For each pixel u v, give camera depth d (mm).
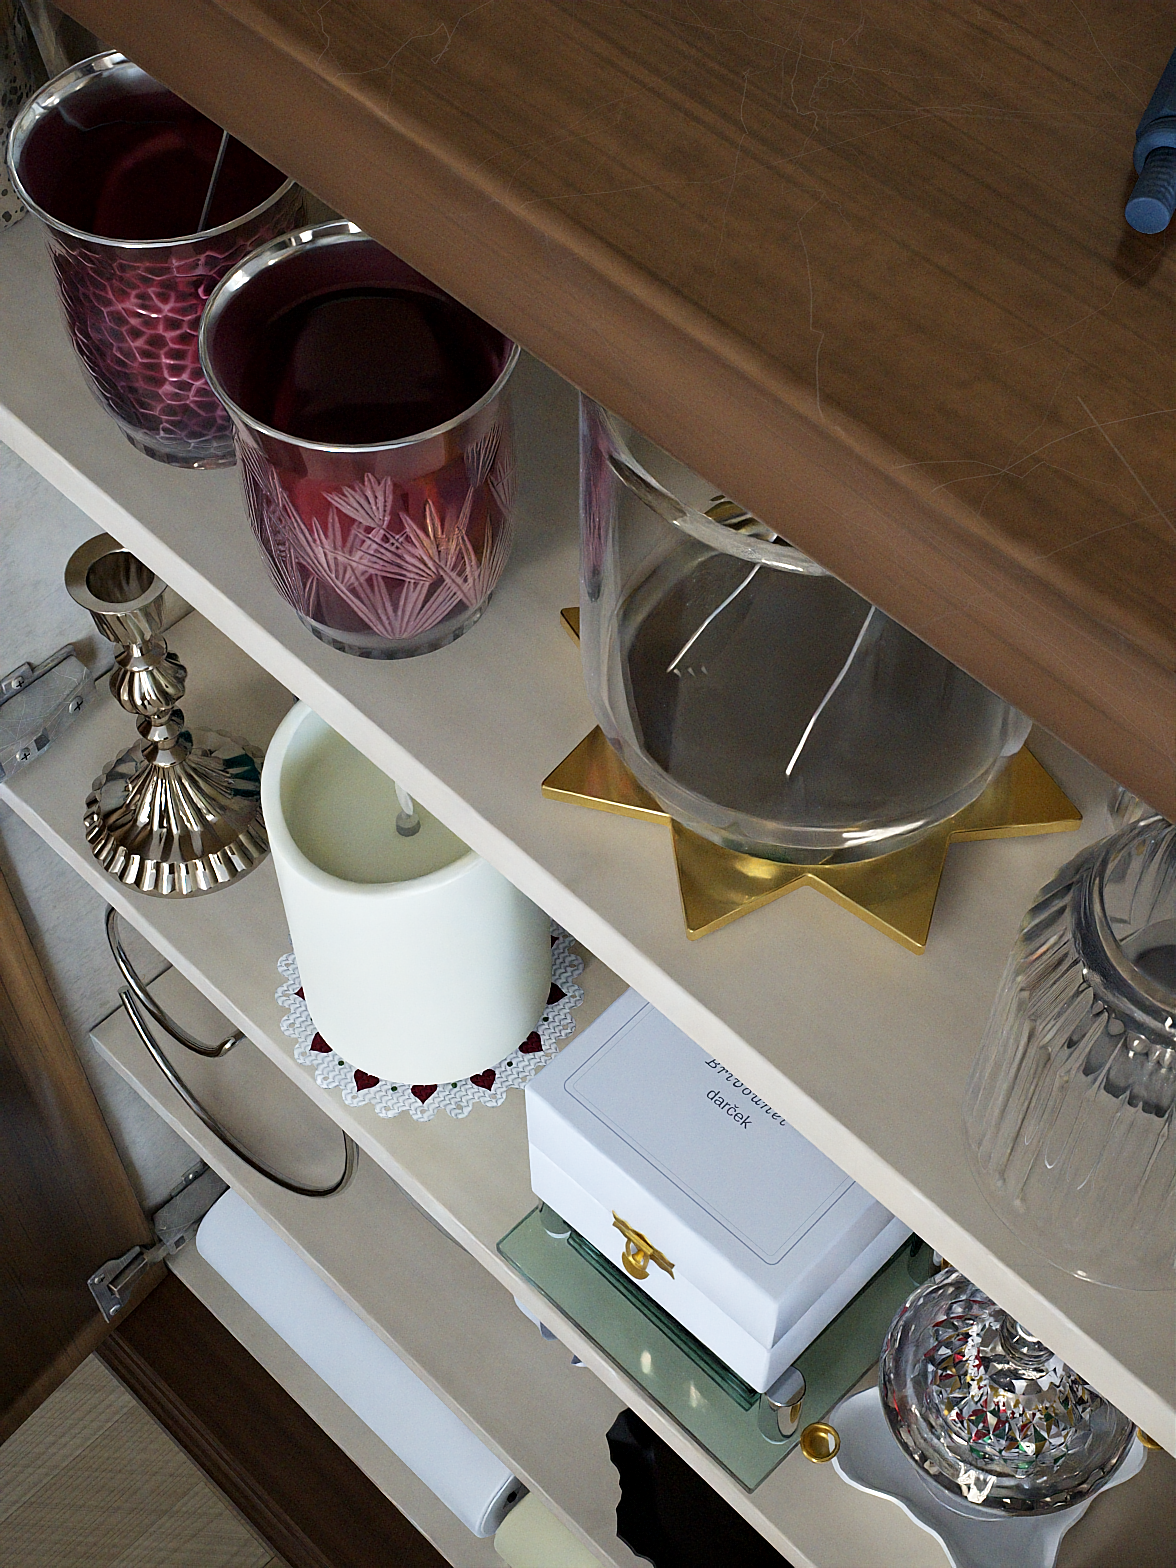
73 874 1090
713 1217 721
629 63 280
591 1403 1074
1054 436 246
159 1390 1388
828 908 577
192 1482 1483
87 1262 1304
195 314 598
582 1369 1084
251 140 304
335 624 599
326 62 281
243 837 947
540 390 676
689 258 261
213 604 643
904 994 563
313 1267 1126
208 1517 1471
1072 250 262
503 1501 1264
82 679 973
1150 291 258
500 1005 860
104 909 1128
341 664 621
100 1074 1224
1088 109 275
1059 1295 520
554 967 924
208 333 556
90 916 1123
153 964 1195
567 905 585
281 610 631
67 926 1113
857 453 247
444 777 600
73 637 981
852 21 284
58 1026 1134
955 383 250
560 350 279
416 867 818
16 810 989
